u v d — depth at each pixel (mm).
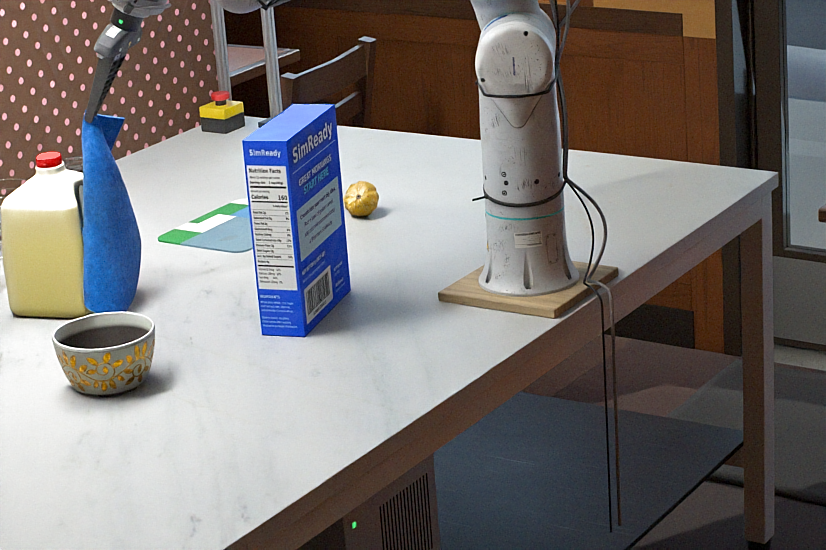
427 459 3393
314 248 3102
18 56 3839
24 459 2711
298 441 2709
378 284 3283
